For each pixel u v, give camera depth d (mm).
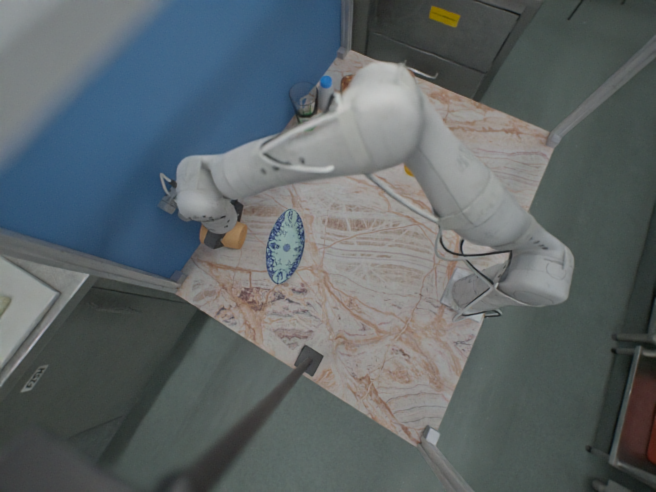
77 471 107
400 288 806
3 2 55
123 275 614
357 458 1325
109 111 453
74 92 400
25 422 799
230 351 1470
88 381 949
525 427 1349
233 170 384
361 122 279
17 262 738
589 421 1352
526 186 890
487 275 601
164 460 1337
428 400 724
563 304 1508
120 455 1346
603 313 1491
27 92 62
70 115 409
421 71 1490
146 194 593
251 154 356
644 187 1693
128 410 1262
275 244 839
